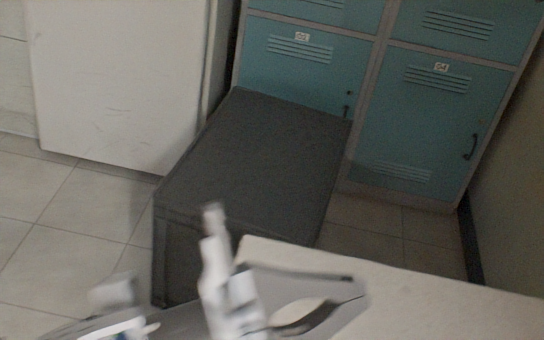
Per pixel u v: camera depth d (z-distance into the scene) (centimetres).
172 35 166.7
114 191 196.5
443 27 171.6
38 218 181.2
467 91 183.4
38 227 178.4
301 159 158.1
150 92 179.8
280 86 191.6
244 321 36.2
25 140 209.4
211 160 151.2
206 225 138.4
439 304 83.5
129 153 196.1
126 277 41.7
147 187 200.8
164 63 172.7
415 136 196.3
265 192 144.8
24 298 157.8
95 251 174.8
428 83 183.4
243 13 177.6
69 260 170.5
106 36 169.8
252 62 187.6
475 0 165.5
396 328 78.8
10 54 183.0
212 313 36.3
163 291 156.5
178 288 155.9
